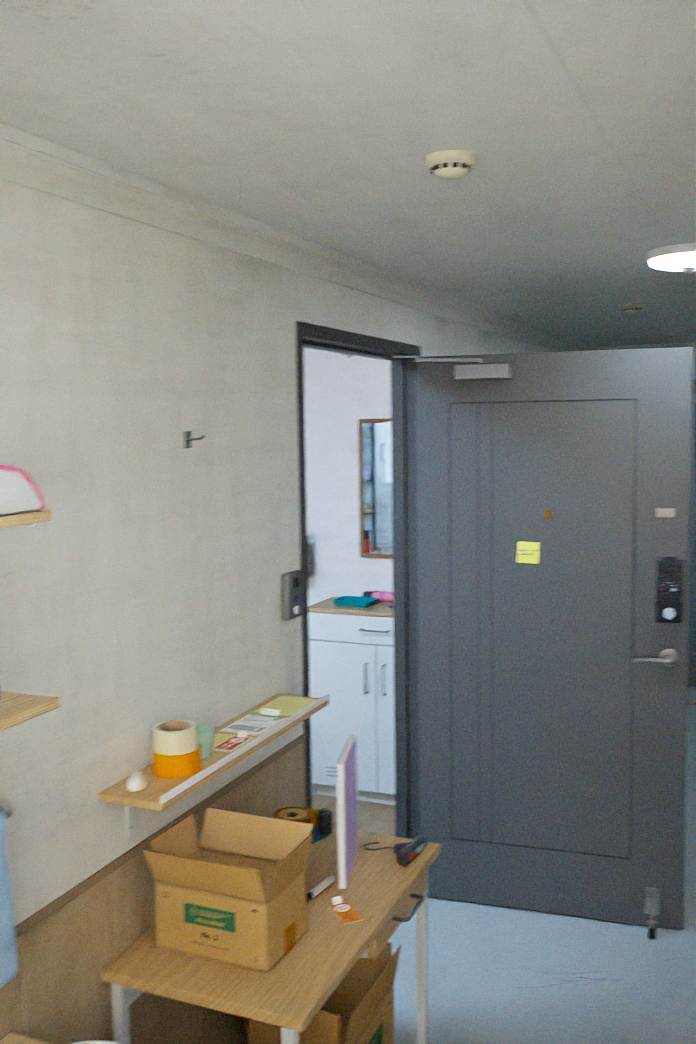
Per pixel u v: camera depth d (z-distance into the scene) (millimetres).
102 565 1962
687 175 2105
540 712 3587
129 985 1952
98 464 1942
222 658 2403
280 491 2665
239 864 2163
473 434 3561
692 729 5817
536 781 3616
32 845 1794
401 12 1252
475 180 2119
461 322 4146
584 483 3460
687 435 3342
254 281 2503
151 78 1474
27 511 1505
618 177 2113
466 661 3651
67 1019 1895
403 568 3738
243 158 1918
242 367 2458
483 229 2653
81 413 1890
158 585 2143
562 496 3487
